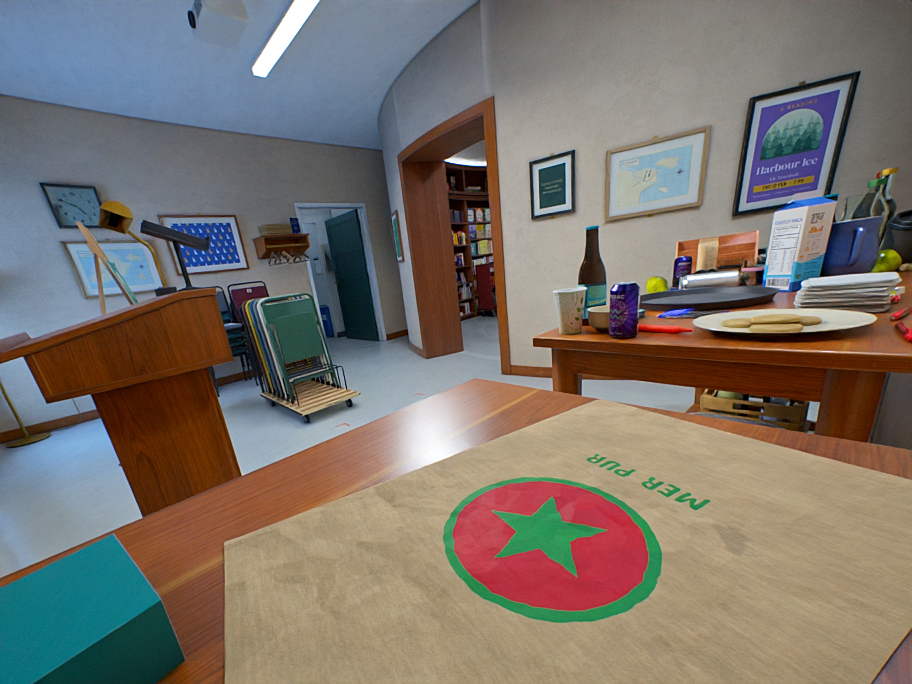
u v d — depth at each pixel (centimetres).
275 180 475.2
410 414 51.4
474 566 24.1
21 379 357.1
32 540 194.0
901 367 55.5
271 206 476.5
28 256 349.5
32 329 356.9
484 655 18.6
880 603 19.2
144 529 33.2
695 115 240.2
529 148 285.0
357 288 626.4
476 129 328.7
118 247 386.0
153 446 111.3
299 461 42.0
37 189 348.0
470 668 18.1
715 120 238.5
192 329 104.9
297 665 19.4
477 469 35.4
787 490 27.4
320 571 25.4
